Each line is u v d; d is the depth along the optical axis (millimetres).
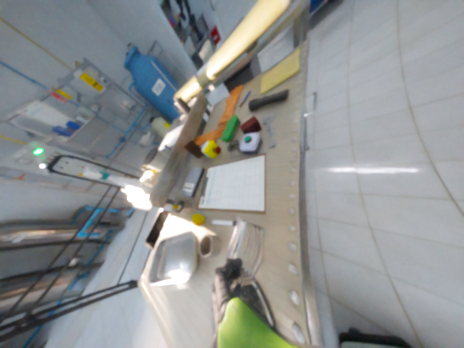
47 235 1933
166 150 934
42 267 2255
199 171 627
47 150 1921
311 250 823
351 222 786
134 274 1822
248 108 636
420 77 967
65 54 2514
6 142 2088
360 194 819
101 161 2642
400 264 671
